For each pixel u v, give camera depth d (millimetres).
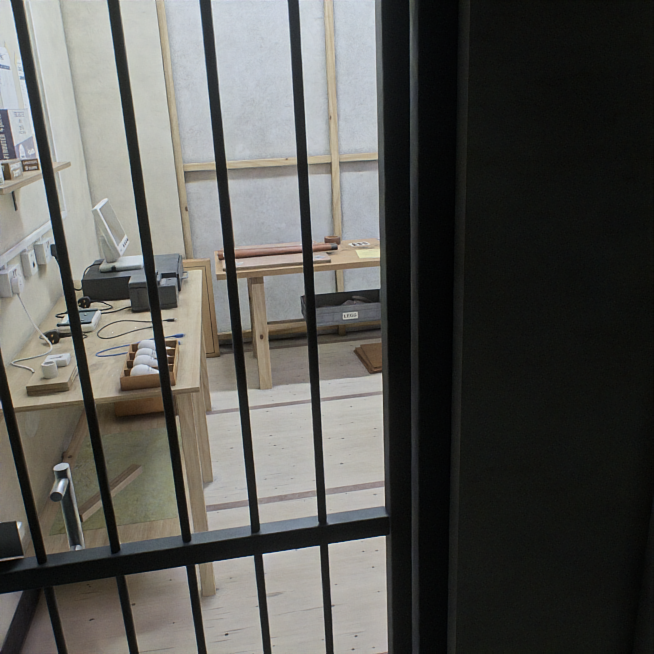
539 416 940
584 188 843
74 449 2781
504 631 1057
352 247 4034
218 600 2210
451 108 815
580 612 1074
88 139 3895
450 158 835
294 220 4399
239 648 2010
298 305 4590
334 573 2310
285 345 4511
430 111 812
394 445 961
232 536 972
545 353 909
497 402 920
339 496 2759
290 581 2282
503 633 1058
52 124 3196
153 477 2538
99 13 3701
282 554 2420
